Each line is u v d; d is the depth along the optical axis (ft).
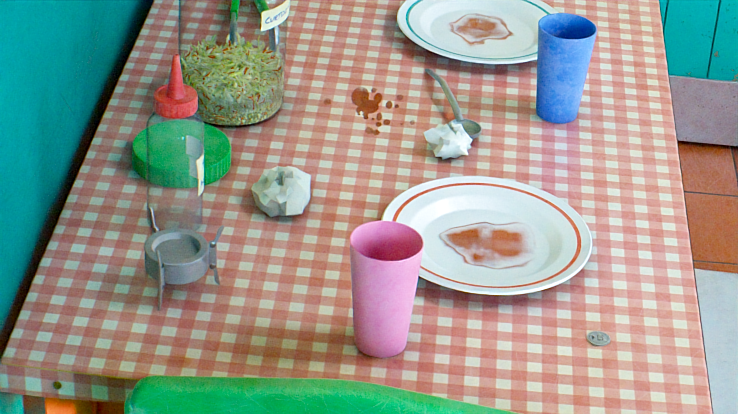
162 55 7.065
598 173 6.801
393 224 5.554
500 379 5.579
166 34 7.228
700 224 11.334
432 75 7.200
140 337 5.436
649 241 6.435
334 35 7.455
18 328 5.353
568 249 6.206
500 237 6.270
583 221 6.355
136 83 6.831
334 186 6.414
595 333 5.873
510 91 7.265
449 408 4.993
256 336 5.553
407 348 5.639
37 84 5.672
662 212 6.626
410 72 7.273
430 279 5.885
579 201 6.600
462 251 6.157
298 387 4.933
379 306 5.446
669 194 6.748
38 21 5.596
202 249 5.639
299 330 5.621
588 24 7.055
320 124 6.787
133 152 6.262
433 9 7.733
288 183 6.160
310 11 7.618
